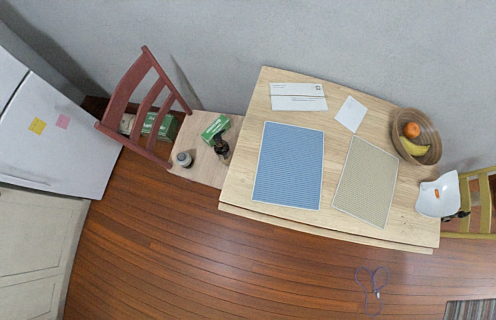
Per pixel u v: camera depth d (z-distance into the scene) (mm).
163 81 659
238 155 540
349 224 475
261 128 566
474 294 900
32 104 564
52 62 890
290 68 642
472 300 881
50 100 652
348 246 1119
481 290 899
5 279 498
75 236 1077
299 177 515
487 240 1041
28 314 596
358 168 523
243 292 1041
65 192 854
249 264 1098
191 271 1081
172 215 1193
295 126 565
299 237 1148
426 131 530
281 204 493
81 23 561
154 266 1084
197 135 879
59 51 766
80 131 890
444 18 271
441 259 1038
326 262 1091
